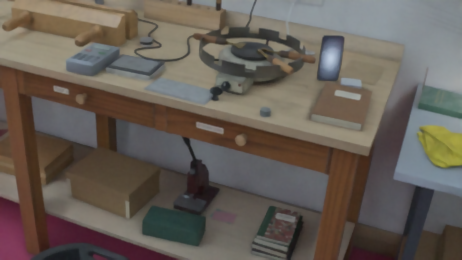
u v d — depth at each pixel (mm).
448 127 1786
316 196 2463
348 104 1641
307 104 1683
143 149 2716
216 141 1712
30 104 2016
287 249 2076
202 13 2160
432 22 1965
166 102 1677
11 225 2456
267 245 2088
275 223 2140
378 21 2037
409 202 2305
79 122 2799
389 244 2407
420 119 1821
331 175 1608
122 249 2378
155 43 2031
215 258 2077
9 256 2287
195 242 2117
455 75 2013
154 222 2129
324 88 1728
